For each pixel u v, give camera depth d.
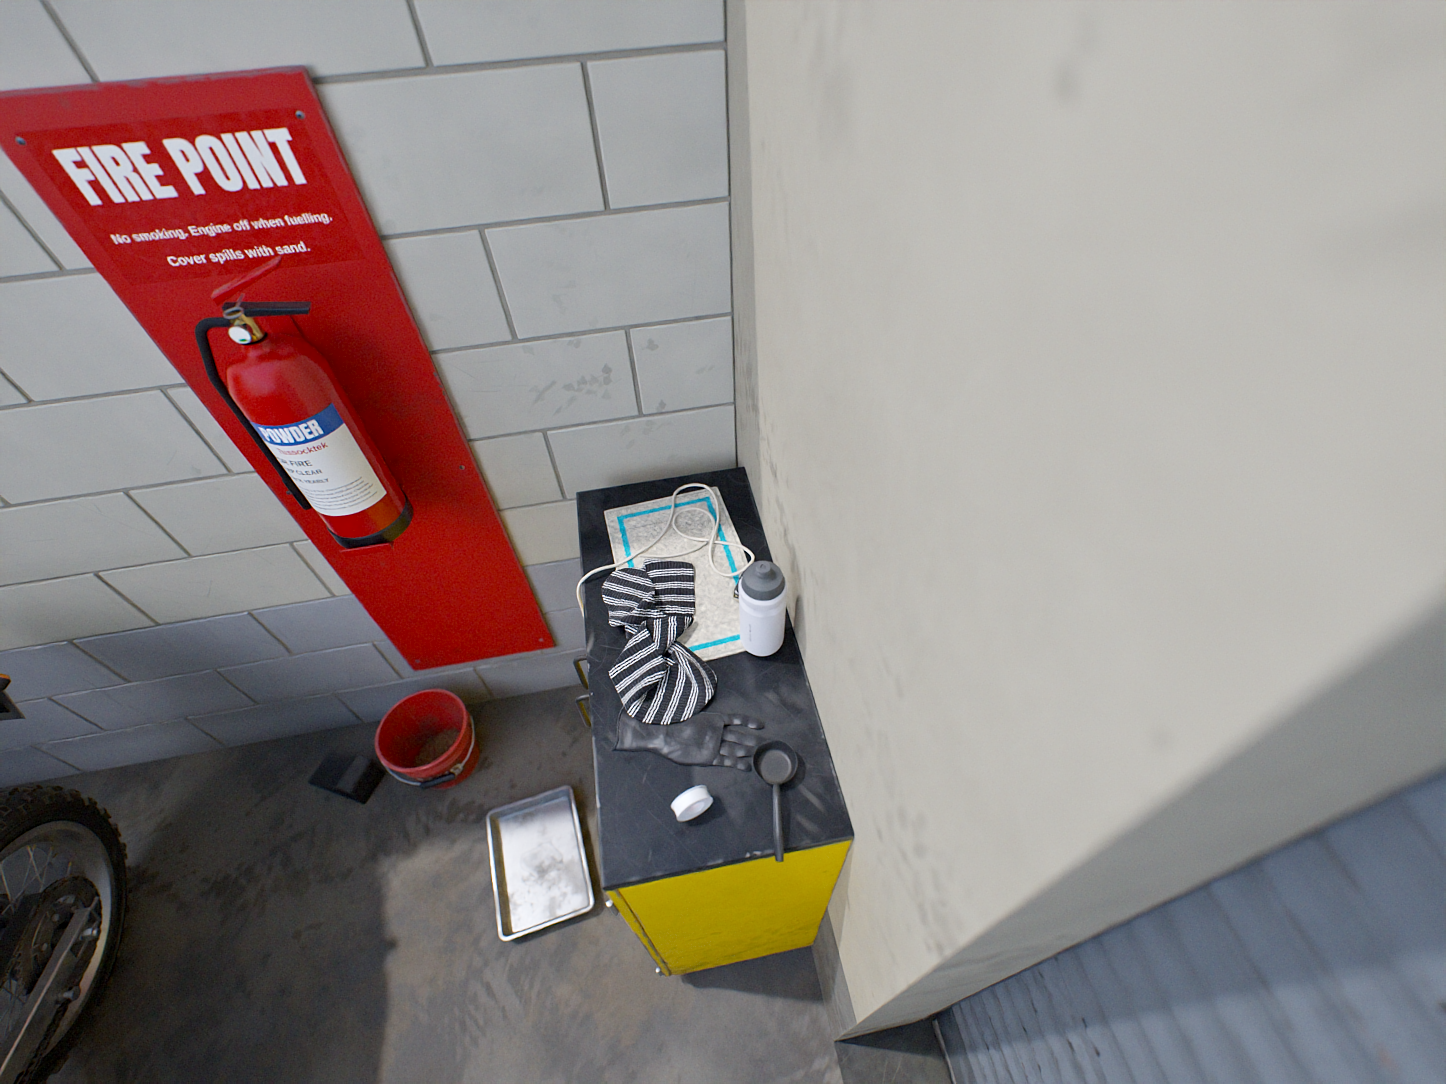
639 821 0.957
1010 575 0.399
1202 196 0.230
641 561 1.253
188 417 1.187
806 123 0.638
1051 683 0.374
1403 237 0.173
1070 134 0.288
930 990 0.905
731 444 1.468
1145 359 0.267
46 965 1.363
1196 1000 0.657
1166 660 0.283
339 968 1.645
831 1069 1.496
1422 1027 0.444
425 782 1.805
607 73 0.914
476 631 1.786
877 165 0.492
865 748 0.805
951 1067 1.466
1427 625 0.194
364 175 0.951
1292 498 0.215
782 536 1.117
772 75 0.725
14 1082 1.336
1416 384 0.176
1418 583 0.183
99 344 1.059
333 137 0.900
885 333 0.530
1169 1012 0.701
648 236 1.093
